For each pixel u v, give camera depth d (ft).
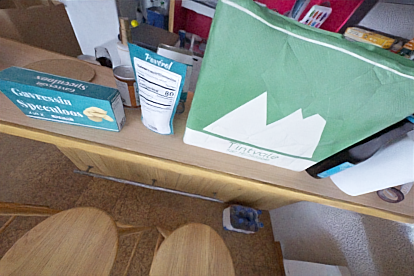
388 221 2.196
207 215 4.222
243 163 1.342
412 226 1.974
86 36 4.854
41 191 3.585
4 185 3.476
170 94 0.996
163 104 1.048
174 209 4.098
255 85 0.753
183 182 3.736
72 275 1.350
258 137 1.064
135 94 1.303
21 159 3.926
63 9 2.066
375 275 2.184
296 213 3.777
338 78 0.717
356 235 2.513
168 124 1.230
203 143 1.264
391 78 0.717
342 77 0.715
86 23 4.553
